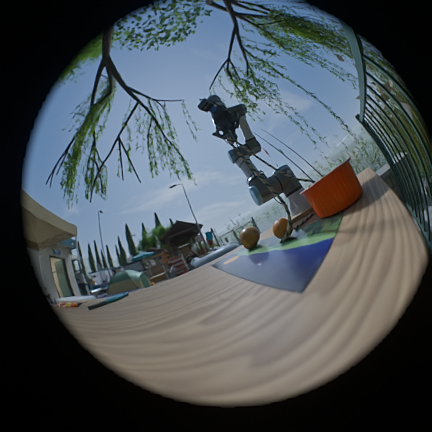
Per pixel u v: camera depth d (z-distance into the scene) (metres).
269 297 0.085
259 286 0.115
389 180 0.461
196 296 0.153
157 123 2.928
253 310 0.075
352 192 0.147
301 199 0.409
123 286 2.237
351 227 0.098
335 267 0.066
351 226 0.100
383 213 0.057
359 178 0.251
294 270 0.107
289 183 0.445
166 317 0.095
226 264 0.306
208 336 0.054
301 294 0.065
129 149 2.218
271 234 0.428
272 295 0.086
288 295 0.073
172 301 0.151
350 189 0.149
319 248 0.115
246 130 0.531
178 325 0.075
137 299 0.188
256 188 0.451
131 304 0.150
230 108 0.478
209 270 0.322
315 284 0.066
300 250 0.147
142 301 0.170
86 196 1.888
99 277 7.600
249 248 0.357
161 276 5.134
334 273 0.061
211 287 0.175
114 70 0.699
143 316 0.096
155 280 4.888
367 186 0.149
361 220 0.089
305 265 0.102
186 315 0.096
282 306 0.064
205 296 0.143
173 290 0.222
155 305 0.141
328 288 0.051
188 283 0.252
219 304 0.107
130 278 2.522
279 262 0.151
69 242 1.625
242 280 0.156
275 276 0.118
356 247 0.064
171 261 4.760
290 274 0.104
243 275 0.172
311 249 0.127
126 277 2.510
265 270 0.150
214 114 0.362
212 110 0.359
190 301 0.138
